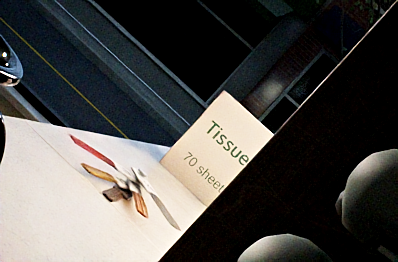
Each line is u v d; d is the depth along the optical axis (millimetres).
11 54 237
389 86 304
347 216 130
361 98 305
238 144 1158
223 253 308
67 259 505
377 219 126
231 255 308
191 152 1163
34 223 514
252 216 308
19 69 223
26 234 486
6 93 2703
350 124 305
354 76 306
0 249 434
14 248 451
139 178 804
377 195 125
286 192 307
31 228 502
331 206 304
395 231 124
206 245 309
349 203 129
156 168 1103
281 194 307
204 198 1161
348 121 305
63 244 524
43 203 566
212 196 1160
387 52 305
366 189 127
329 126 306
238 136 1158
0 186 524
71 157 758
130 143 1114
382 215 125
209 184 1160
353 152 304
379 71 305
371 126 304
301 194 306
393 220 124
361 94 305
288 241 125
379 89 304
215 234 309
